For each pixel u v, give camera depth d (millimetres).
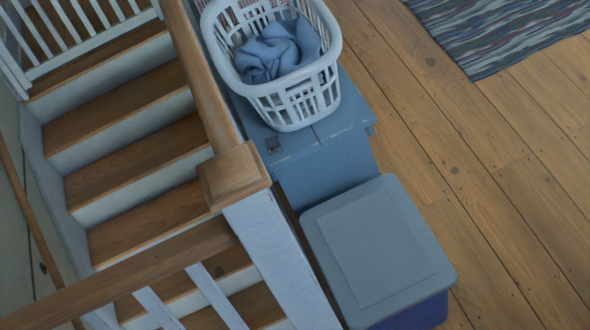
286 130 2110
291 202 2334
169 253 1331
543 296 2022
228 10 2582
